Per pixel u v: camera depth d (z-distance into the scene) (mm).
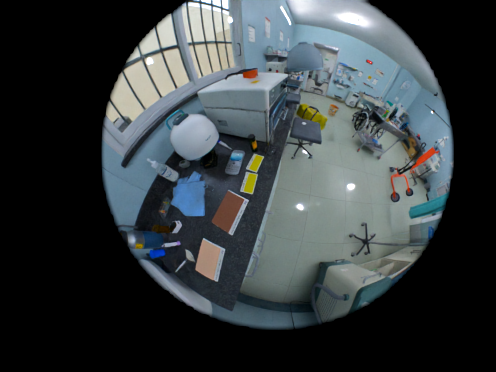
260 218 288
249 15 340
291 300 317
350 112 2808
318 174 1316
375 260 407
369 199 1039
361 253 585
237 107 342
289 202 1076
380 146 1429
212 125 311
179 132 214
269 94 296
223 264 170
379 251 513
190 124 233
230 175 379
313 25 1372
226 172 371
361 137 1569
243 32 441
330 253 673
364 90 2553
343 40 1483
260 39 692
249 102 313
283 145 493
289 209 1024
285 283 478
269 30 721
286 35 1323
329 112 2380
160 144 274
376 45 953
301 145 1452
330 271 401
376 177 1269
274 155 452
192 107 412
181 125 219
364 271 249
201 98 329
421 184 992
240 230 256
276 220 942
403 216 707
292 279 509
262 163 423
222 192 331
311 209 1022
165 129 287
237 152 436
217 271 146
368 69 1864
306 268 589
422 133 1229
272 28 751
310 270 568
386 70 1478
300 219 952
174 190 290
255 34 575
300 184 1221
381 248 530
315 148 1615
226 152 450
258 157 440
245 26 408
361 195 1093
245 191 342
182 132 217
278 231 866
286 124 604
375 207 946
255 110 341
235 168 385
